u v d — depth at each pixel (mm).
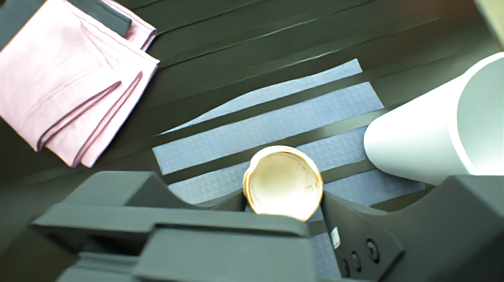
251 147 183
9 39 194
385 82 183
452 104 87
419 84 181
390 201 167
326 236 168
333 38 193
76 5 194
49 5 175
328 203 119
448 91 96
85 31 179
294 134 182
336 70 187
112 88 184
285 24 197
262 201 159
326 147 178
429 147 101
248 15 203
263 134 184
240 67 196
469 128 137
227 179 181
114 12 197
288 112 186
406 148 119
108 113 186
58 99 178
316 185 133
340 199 104
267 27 198
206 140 187
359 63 188
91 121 183
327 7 197
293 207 153
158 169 187
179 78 199
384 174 172
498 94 114
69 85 178
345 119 180
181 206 62
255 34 198
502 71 101
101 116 183
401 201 167
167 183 183
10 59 177
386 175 171
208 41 203
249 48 198
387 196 169
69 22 172
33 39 177
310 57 191
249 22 202
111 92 186
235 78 193
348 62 188
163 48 205
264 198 163
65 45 177
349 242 88
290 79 191
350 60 189
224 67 197
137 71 187
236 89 193
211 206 86
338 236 102
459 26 186
